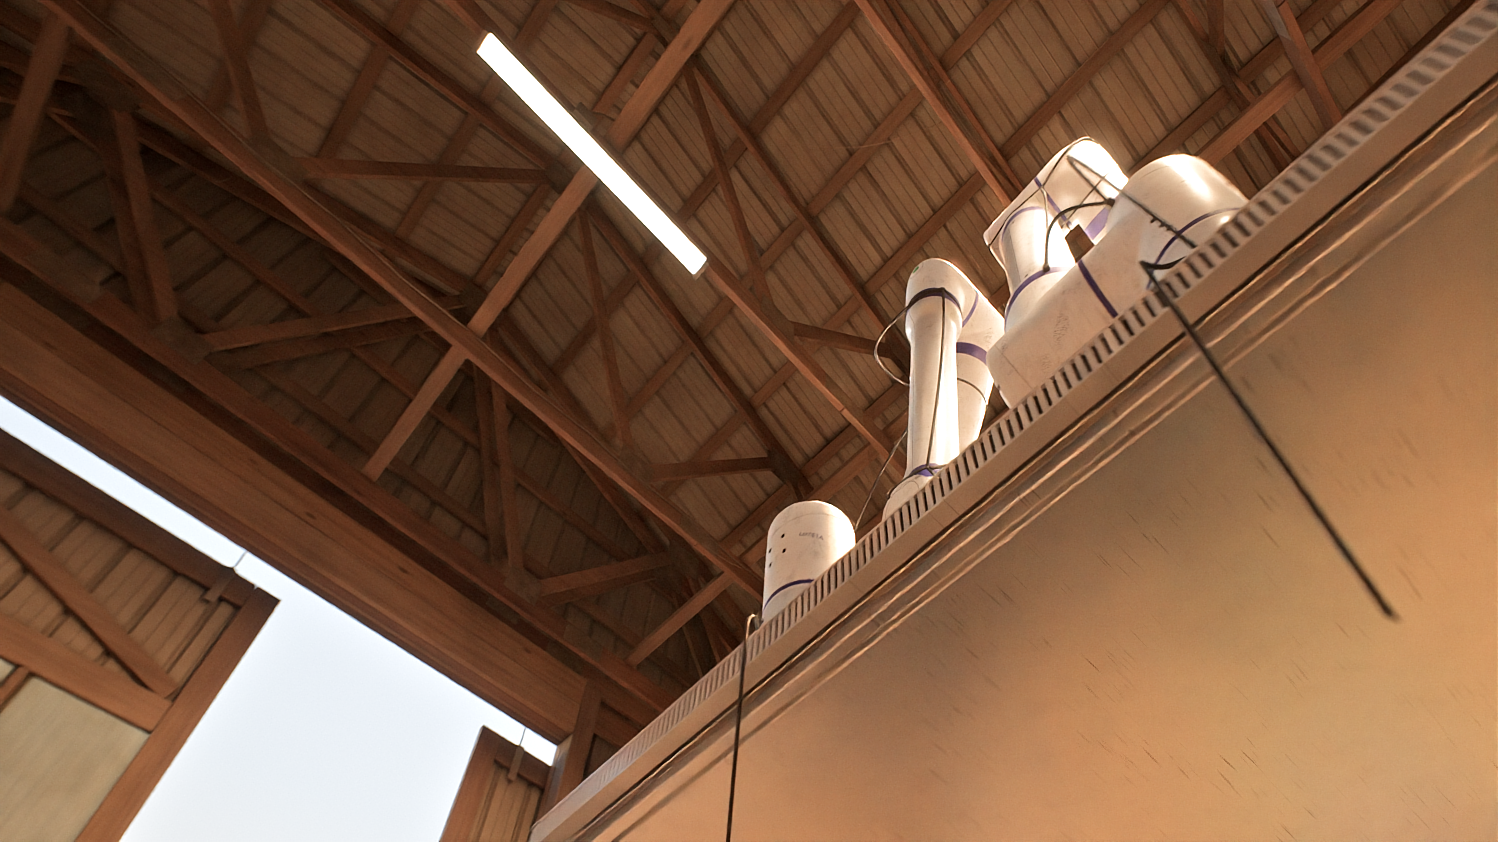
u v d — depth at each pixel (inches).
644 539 254.79
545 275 240.40
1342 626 38.63
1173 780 45.48
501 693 186.44
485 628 189.48
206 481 157.38
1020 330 40.99
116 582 146.48
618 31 203.23
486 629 189.55
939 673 41.04
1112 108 186.97
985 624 39.06
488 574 190.03
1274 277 27.78
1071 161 36.42
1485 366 30.93
